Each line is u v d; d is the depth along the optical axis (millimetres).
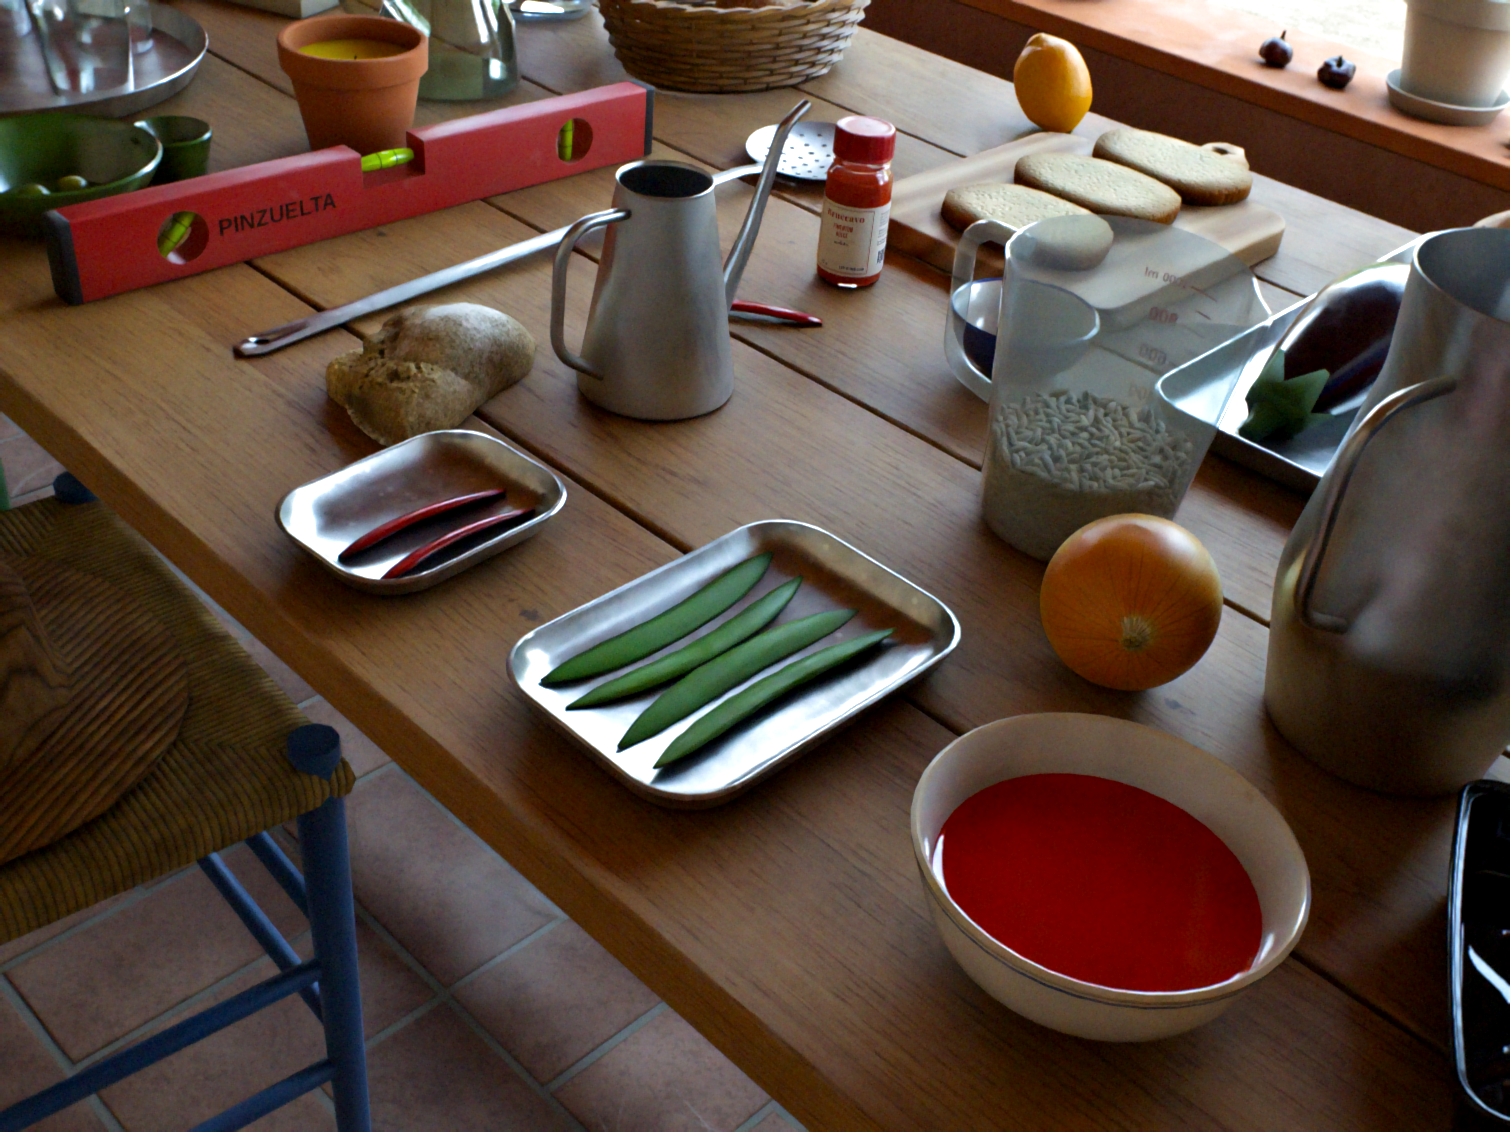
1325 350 922
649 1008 1502
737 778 664
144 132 1074
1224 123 2175
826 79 1394
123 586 1242
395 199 1077
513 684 679
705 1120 1408
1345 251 1178
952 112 1352
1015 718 617
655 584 751
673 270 860
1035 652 757
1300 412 916
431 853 1637
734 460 874
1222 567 828
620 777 647
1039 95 1296
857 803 666
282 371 915
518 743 679
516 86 1318
